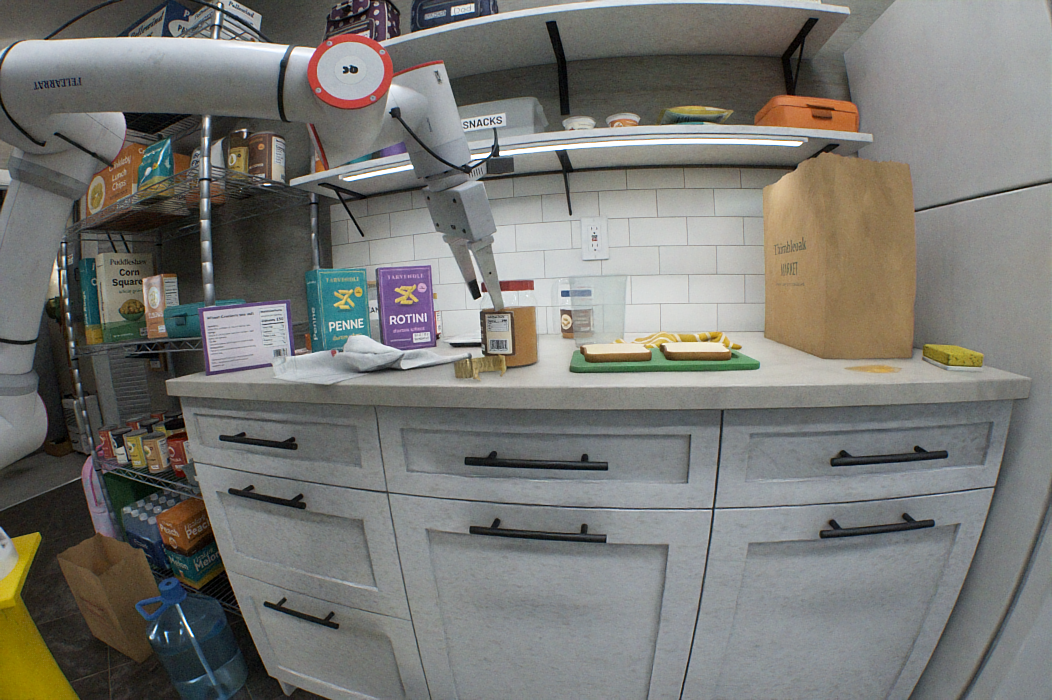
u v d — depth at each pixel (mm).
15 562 281
